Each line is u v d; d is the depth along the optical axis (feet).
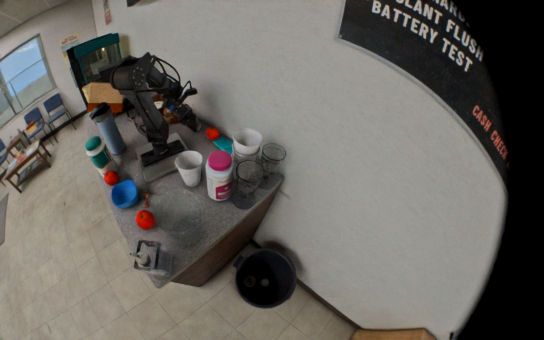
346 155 1.317
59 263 3.238
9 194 4.391
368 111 0.957
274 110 1.710
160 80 1.619
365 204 1.347
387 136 0.910
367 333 1.855
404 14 0.290
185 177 1.801
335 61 0.946
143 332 2.581
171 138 2.465
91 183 5.444
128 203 1.648
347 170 1.378
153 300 3.209
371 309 1.731
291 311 3.089
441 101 0.391
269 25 1.130
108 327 2.438
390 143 0.910
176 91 2.084
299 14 0.881
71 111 8.313
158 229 1.604
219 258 2.447
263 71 1.514
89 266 3.469
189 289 3.507
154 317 2.910
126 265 3.721
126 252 3.968
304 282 3.277
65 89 7.090
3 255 2.338
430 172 0.657
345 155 1.326
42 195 4.781
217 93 2.233
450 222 0.506
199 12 1.510
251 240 4.233
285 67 1.314
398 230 1.072
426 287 0.724
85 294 2.882
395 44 0.489
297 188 2.064
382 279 1.398
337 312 2.742
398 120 0.775
